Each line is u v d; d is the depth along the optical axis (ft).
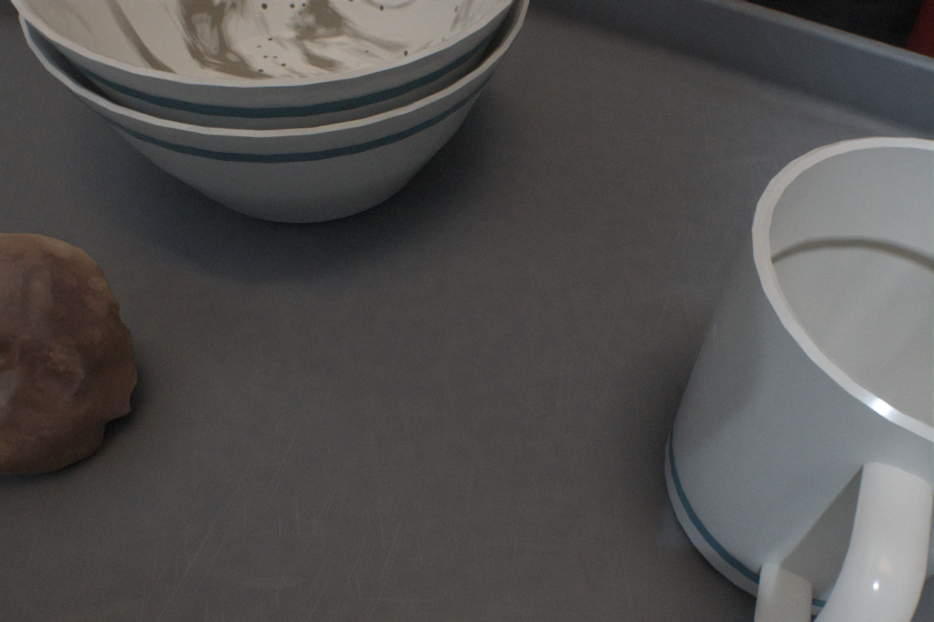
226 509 0.640
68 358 0.610
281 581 0.607
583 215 0.863
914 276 0.601
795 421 0.453
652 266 0.824
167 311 0.755
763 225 0.471
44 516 0.628
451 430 0.694
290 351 0.735
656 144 0.941
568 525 0.648
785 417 0.458
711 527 0.595
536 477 0.672
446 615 0.599
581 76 1.013
